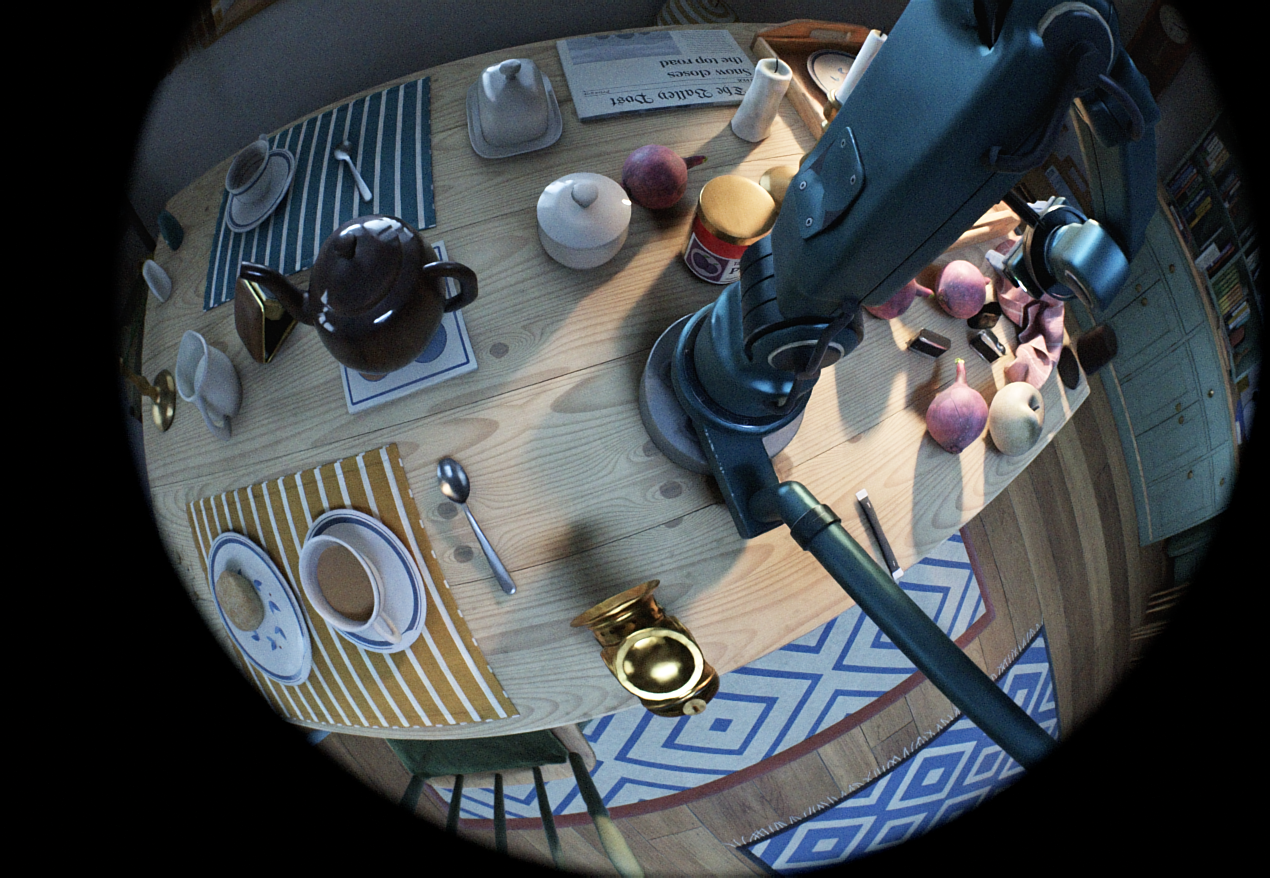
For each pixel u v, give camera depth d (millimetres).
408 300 353
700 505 437
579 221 455
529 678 326
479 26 966
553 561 387
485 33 994
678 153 618
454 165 548
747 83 702
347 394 396
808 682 966
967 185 154
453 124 577
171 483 259
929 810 653
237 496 305
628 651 242
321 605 255
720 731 867
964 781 722
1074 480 1386
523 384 454
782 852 588
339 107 556
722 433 379
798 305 251
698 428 390
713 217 459
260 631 231
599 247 459
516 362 462
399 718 255
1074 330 1731
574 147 592
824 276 215
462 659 317
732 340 328
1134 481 1412
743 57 734
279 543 306
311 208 478
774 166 634
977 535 1234
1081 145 171
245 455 334
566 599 373
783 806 729
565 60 657
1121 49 89
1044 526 1279
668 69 684
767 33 729
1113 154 142
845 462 481
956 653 190
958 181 153
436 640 319
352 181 507
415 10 826
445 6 863
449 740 389
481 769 382
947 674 181
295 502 335
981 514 1268
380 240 342
